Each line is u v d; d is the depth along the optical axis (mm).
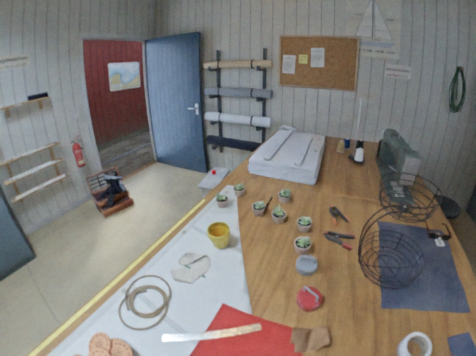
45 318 579
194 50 2503
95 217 1797
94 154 2152
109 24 2071
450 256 652
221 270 709
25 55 1153
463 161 1843
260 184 1364
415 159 1050
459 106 1694
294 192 1277
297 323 503
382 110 2079
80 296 901
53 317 625
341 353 384
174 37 2530
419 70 1821
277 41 2272
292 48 2221
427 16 1628
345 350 392
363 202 1149
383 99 2045
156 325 442
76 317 354
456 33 1550
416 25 1703
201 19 2512
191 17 2554
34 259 984
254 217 1041
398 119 2038
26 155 1225
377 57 1950
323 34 2080
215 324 487
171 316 488
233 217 1033
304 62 2220
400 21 1750
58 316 655
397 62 1888
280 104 2472
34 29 1178
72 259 1191
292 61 2263
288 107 2448
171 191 2505
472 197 1812
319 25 2065
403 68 1875
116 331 374
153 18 2741
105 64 3474
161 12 2701
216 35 2505
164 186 2601
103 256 1347
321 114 2334
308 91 2314
